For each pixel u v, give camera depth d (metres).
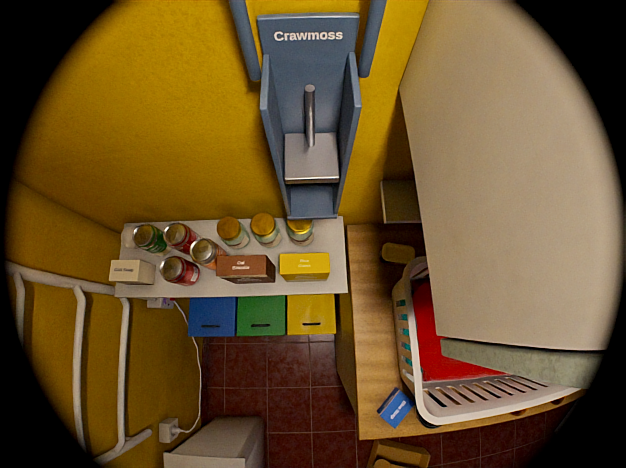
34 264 0.535
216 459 0.943
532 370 0.132
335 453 1.436
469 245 0.196
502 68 0.144
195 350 1.430
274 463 1.420
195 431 1.329
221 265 0.587
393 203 0.562
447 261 0.231
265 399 1.517
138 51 0.262
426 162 0.266
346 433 1.467
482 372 0.668
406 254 0.778
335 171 0.386
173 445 1.091
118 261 0.659
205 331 1.173
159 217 0.744
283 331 1.174
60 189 0.543
